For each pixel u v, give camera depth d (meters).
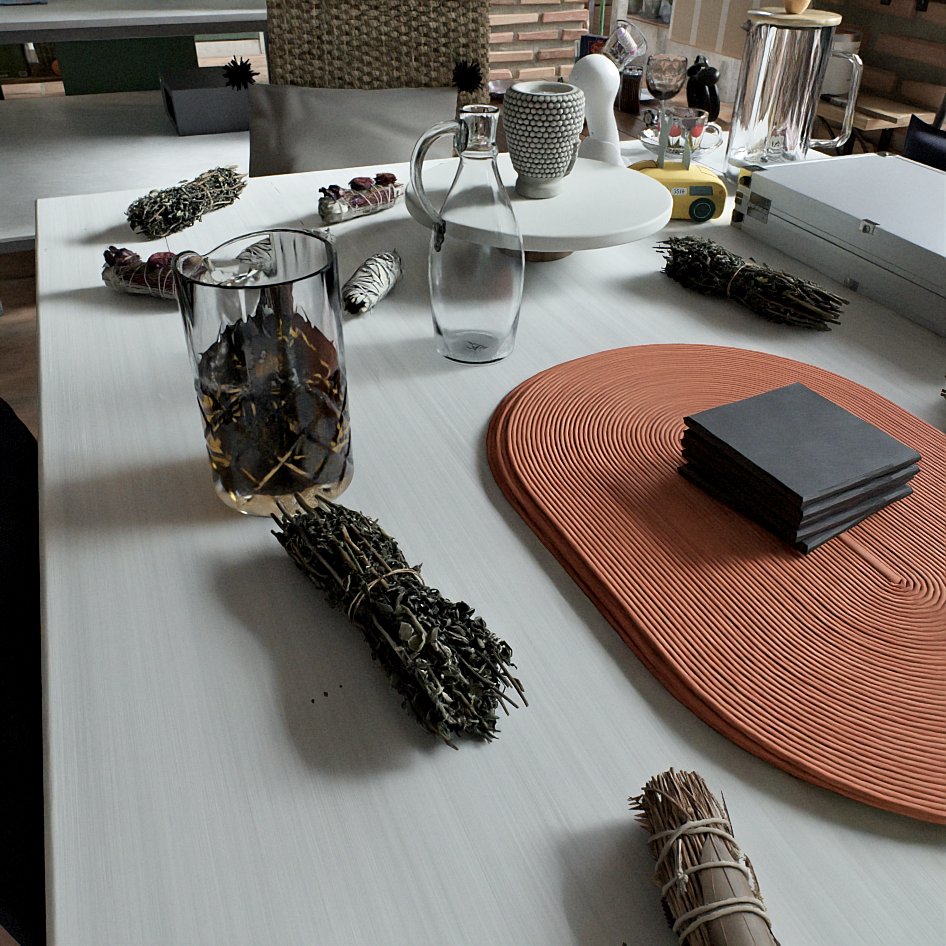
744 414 0.536
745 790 0.376
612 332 0.748
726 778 0.381
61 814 0.360
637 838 0.356
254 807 0.365
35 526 0.608
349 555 0.449
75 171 2.942
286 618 0.457
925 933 0.326
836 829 0.361
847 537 0.502
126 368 0.680
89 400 0.638
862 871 0.346
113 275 0.780
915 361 0.714
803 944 0.322
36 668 0.500
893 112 1.614
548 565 0.496
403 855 0.348
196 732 0.396
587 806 0.368
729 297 0.792
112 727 0.397
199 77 3.446
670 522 0.510
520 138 0.812
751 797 0.373
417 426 0.617
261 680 0.422
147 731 0.396
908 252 0.767
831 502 0.477
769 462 0.493
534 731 0.400
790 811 0.368
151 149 3.184
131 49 3.978
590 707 0.412
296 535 0.469
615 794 0.373
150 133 3.373
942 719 0.394
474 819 0.362
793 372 0.668
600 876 0.343
